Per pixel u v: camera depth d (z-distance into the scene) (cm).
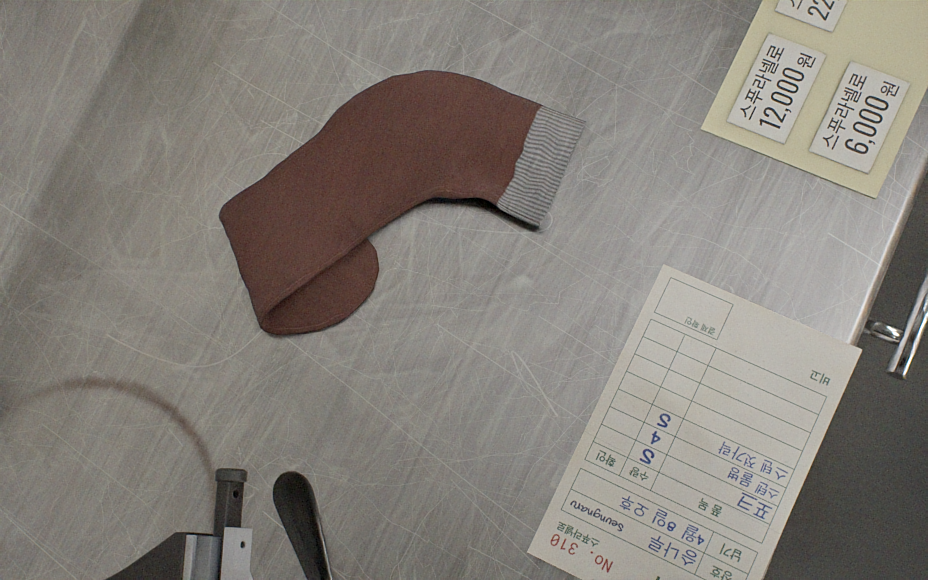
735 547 71.9
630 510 73.0
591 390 74.9
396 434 75.6
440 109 79.8
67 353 79.1
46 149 82.5
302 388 76.9
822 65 77.8
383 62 81.3
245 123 81.4
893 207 75.4
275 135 81.0
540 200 77.6
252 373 77.5
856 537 154.3
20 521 76.9
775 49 78.3
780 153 76.8
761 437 73.1
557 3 80.9
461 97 79.9
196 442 76.9
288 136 80.9
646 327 75.3
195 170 81.0
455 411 75.5
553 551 72.9
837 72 77.6
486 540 73.5
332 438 76.0
